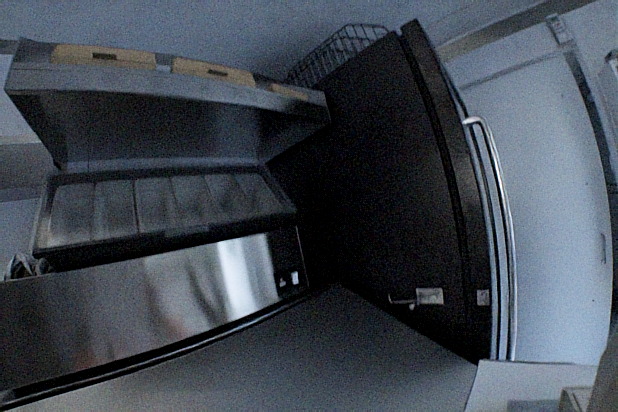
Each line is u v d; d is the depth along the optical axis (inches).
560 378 7.01
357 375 11.63
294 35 27.59
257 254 16.61
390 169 18.15
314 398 9.92
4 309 5.00
